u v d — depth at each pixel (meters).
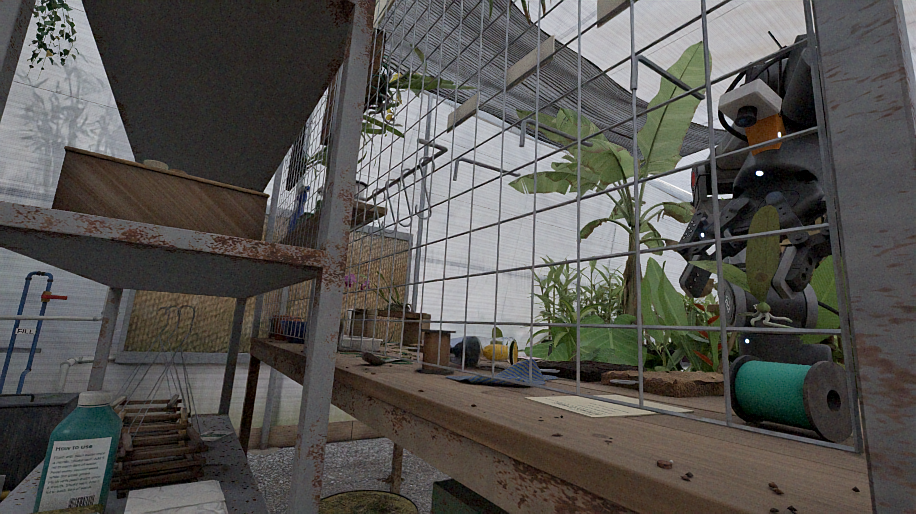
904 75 0.158
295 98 0.915
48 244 0.494
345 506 1.475
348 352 1.005
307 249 0.549
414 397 0.442
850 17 0.174
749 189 0.391
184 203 0.537
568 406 0.415
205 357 2.811
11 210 0.397
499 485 0.318
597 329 2.504
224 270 0.661
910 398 0.144
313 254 0.553
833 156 0.172
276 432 2.999
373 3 0.654
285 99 0.922
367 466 2.706
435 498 0.585
